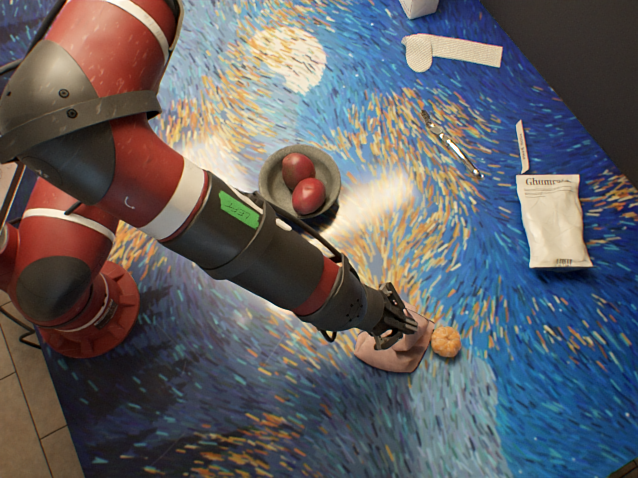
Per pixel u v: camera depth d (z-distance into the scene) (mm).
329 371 1083
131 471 1022
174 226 534
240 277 598
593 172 1236
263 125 1293
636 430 1036
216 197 548
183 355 1099
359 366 1086
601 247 1171
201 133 1287
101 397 1071
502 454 1024
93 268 825
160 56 533
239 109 1310
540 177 1188
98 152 469
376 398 1064
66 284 797
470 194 1220
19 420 1812
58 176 475
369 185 1231
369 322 906
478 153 1258
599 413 1048
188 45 1381
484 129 1281
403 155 1258
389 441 1035
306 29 1395
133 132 494
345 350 1098
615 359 1085
